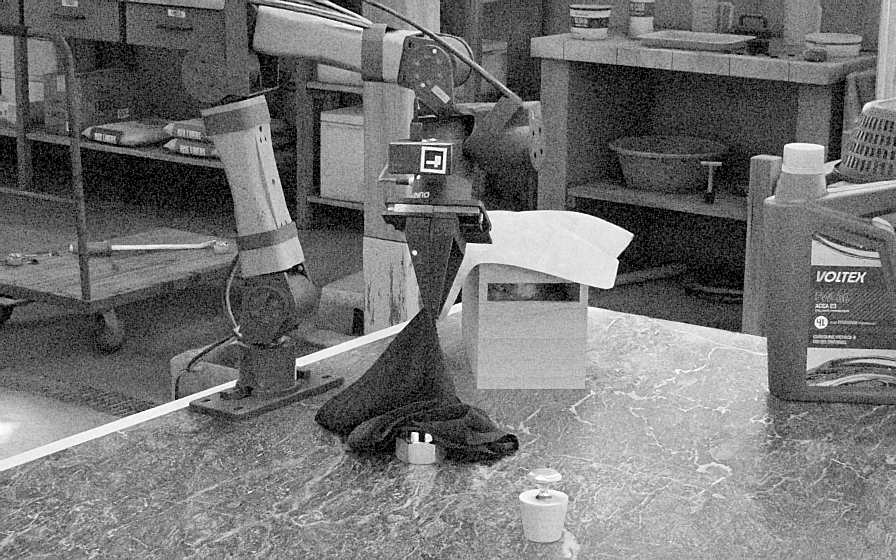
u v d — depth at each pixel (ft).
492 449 6.609
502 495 6.249
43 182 26.845
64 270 19.120
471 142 6.646
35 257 19.653
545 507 5.801
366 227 10.342
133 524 5.941
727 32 21.867
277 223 7.023
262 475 6.400
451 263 6.739
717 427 6.985
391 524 5.977
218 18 6.852
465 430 6.494
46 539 5.808
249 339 7.089
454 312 8.581
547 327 7.367
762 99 21.765
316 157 24.807
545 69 21.169
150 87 27.207
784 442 6.829
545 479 5.809
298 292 7.064
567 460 6.600
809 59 19.396
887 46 16.477
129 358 18.296
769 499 6.253
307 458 6.576
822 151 7.192
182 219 24.564
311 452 6.638
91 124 25.614
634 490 6.316
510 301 7.352
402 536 5.879
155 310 20.069
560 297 7.662
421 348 6.609
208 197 25.993
